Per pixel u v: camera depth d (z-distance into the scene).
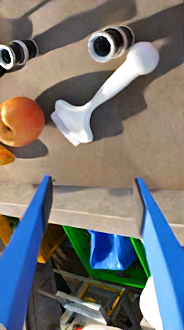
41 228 0.147
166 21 0.263
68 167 0.469
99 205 0.398
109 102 0.351
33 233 0.124
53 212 0.442
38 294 1.633
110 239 1.280
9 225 1.943
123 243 1.190
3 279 0.098
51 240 1.796
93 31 0.313
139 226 0.150
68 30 0.331
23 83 0.424
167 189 0.371
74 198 0.444
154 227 0.126
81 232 1.464
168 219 0.317
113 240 1.253
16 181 0.599
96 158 0.418
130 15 0.280
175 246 0.114
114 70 0.324
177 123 0.313
